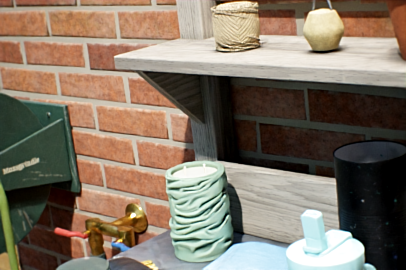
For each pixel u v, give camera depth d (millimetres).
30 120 1803
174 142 1641
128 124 1715
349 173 1127
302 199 1348
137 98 1677
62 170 1853
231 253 1349
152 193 1724
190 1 1426
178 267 1355
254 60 1194
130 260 1204
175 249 1397
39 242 2063
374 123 1316
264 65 1164
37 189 1833
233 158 1516
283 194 1373
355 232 1147
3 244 1783
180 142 1630
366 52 1157
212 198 1345
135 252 1436
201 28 1427
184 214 1346
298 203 1356
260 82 1453
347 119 1348
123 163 1765
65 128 1843
